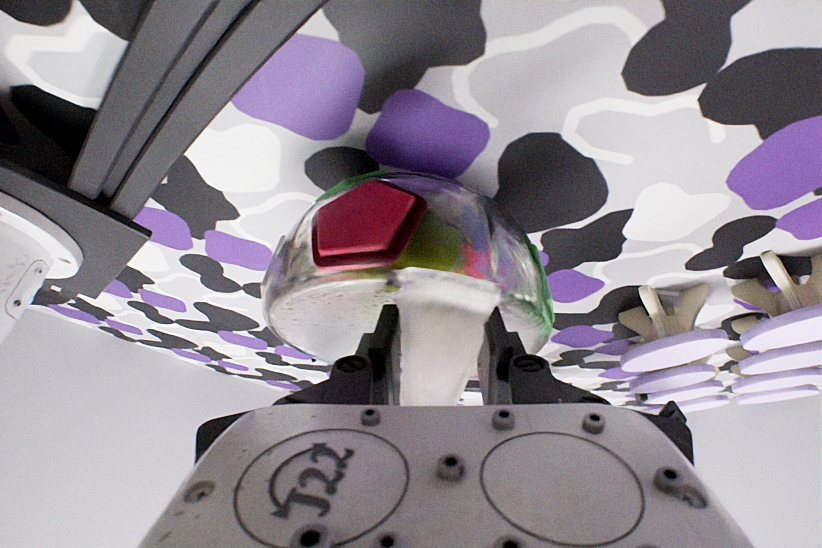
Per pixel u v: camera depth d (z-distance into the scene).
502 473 0.061
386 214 0.151
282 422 0.078
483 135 0.195
